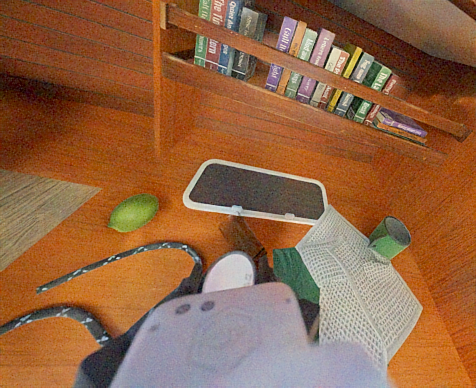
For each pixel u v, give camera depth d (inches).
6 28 17.66
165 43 14.53
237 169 22.05
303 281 15.25
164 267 12.77
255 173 22.63
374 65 19.17
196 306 4.75
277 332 4.29
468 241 17.02
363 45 26.17
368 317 14.32
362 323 14.28
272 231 17.70
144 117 23.38
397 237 20.64
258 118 27.40
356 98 20.91
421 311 16.81
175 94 18.22
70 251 11.72
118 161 17.56
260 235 16.97
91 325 9.64
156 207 14.31
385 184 29.98
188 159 20.75
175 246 13.68
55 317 9.64
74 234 12.42
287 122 28.53
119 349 4.35
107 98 22.12
